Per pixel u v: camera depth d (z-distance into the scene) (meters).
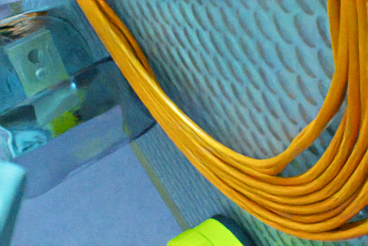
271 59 0.226
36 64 0.381
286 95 0.230
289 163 0.255
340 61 0.165
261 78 0.240
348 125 0.177
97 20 0.324
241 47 0.241
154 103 0.314
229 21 0.239
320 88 0.208
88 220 0.462
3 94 0.378
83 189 0.466
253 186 0.257
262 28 0.221
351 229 0.207
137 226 0.466
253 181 0.257
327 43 0.193
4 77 0.375
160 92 0.302
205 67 0.278
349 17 0.153
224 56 0.257
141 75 0.309
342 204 0.207
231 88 0.266
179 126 0.300
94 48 0.393
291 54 0.213
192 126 0.286
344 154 0.187
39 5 0.378
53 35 0.380
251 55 0.237
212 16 0.249
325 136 0.221
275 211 0.256
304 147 0.206
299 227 0.239
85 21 0.400
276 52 0.221
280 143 0.253
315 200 0.217
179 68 0.305
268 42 0.222
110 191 0.468
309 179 0.215
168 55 0.308
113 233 0.462
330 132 0.217
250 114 0.263
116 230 0.463
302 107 0.224
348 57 0.164
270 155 0.266
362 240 0.235
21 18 0.370
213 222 0.338
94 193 0.466
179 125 0.297
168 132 0.318
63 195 0.463
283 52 0.217
